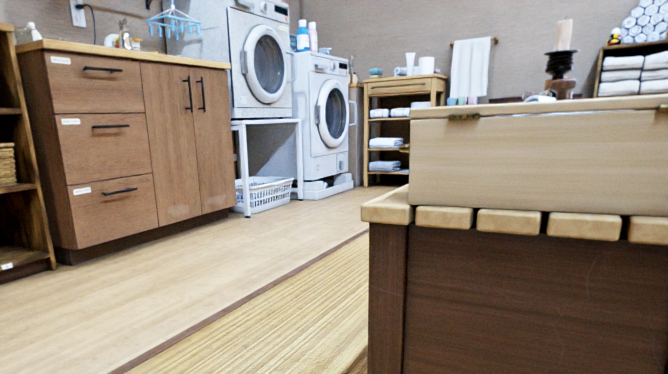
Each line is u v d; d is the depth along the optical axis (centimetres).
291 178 304.6
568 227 42.6
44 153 175.2
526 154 44.0
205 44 252.2
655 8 262.2
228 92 247.2
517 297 48.7
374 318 57.4
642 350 43.9
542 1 300.8
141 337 119.4
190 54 259.2
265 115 278.5
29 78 167.8
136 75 194.5
